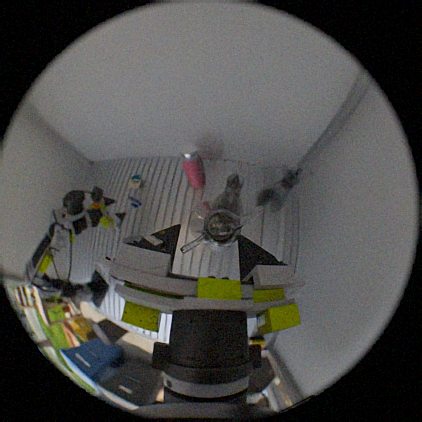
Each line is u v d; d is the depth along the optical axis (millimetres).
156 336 418
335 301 182
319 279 289
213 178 590
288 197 531
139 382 442
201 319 62
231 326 59
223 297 71
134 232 549
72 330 941
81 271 519
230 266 497
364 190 157
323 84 127
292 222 512
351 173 203
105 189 625
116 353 829
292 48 76
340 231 246
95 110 298
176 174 600
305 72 126
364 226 154
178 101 316
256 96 260
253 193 549
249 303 70
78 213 272
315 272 321
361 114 94
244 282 108
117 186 619
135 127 429
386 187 79
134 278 78
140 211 571
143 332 426
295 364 156
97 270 515
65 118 269
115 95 260
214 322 60
